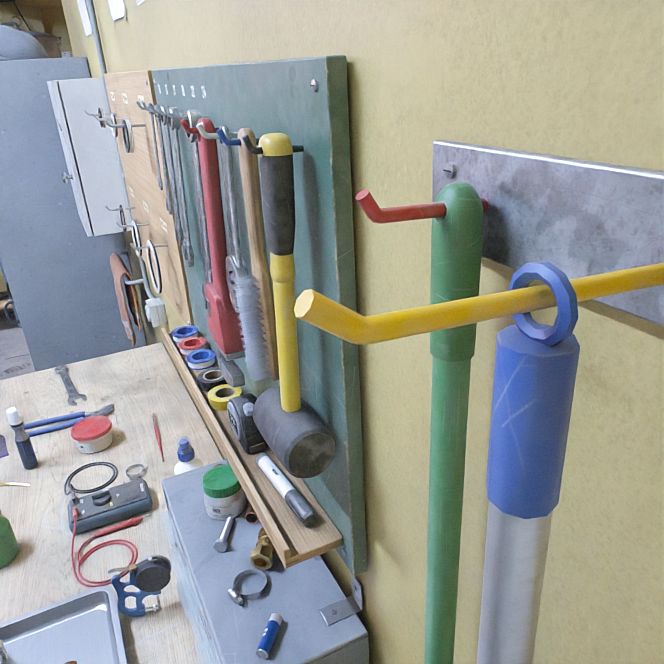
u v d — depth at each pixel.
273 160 0.475
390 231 0.439
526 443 0.193
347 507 0.605
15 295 2.245
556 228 0.275
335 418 0.577
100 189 1.827
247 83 0.583
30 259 2.223
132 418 1.558
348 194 0.470
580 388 0.301
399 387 0.485
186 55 0.853
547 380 0.182
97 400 1.655
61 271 2.286
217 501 0.835
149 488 1.292
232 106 0.643
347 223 0.479
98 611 1.000
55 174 2.157
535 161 0.278
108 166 1.813
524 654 0.238
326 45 0.462
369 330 0.154
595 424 0.298
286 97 0.503
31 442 1.371
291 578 0.744
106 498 1.199
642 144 0.239
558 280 0.173
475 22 0.309
